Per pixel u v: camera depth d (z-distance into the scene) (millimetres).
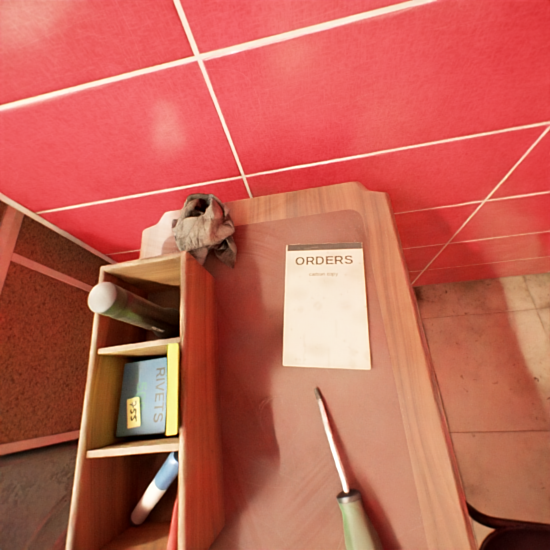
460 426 976
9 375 585
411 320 353
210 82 356
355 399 335
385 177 537
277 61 337
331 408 337
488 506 893
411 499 294
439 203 625
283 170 508
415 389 327
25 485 563
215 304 405
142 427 313
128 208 589
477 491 910
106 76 344
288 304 382
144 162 474
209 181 525
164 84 356
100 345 320
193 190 546
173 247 460
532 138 465
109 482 301
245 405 356
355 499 283
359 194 427
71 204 567
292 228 429
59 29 298
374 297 371
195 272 350
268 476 326
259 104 387
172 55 326
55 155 451
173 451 274
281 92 373
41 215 596
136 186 528
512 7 298
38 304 664
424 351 349
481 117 423
